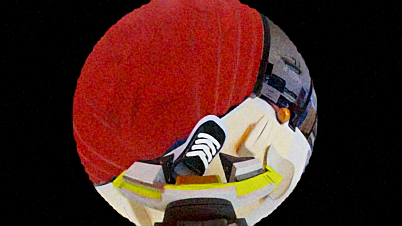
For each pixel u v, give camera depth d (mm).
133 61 87
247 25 130
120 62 73
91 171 73
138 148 170
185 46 107
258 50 243
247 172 74
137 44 76
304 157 113
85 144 64
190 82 157
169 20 66
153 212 111
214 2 53
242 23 125
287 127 258
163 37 84
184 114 204
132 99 115
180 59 118
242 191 51
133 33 59
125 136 132
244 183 61
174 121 213
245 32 151
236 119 320
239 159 94
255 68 312
